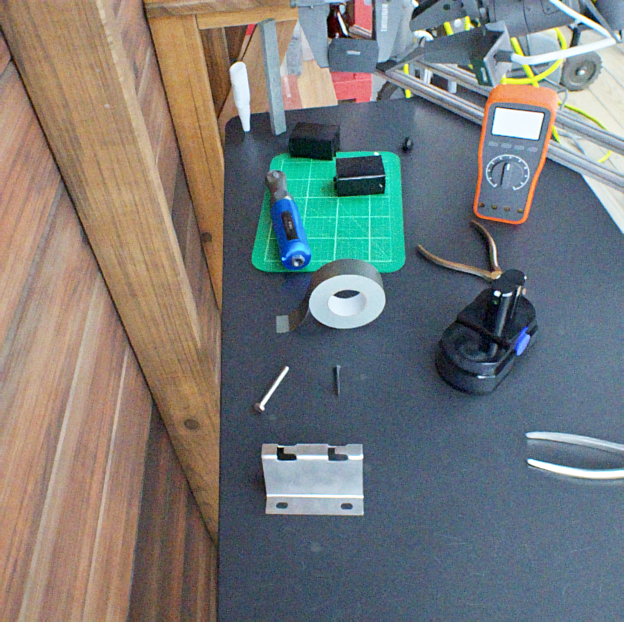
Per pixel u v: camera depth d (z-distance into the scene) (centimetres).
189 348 81.1
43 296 54.2
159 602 80.3
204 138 131.8
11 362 47.0
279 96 107.9
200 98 125.3
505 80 189.8
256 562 58.3
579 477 61.8
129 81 57.3
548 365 72.1
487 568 56.5
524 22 67.0
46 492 50.7
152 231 67.0
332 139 102.2
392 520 60.3
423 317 78.7
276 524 60.8
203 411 91.3
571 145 234.9
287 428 68.4
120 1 94.6
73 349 60.0
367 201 96.1
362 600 55.3
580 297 79.3
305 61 187.5
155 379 85.0
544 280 81.9
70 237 62.4
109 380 70.1
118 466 69.9
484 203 89.8
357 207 95.2
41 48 52.3
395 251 87.5
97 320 68.1
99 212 64.6
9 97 51.7
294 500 62.3
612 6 62.9
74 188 62.3
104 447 66.0
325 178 101.3
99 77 54.5
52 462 52.4
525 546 57.7
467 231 89.9
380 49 77.4
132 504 73.6
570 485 61.6
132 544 72.0
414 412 68.8
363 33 136.4
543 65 197.0
